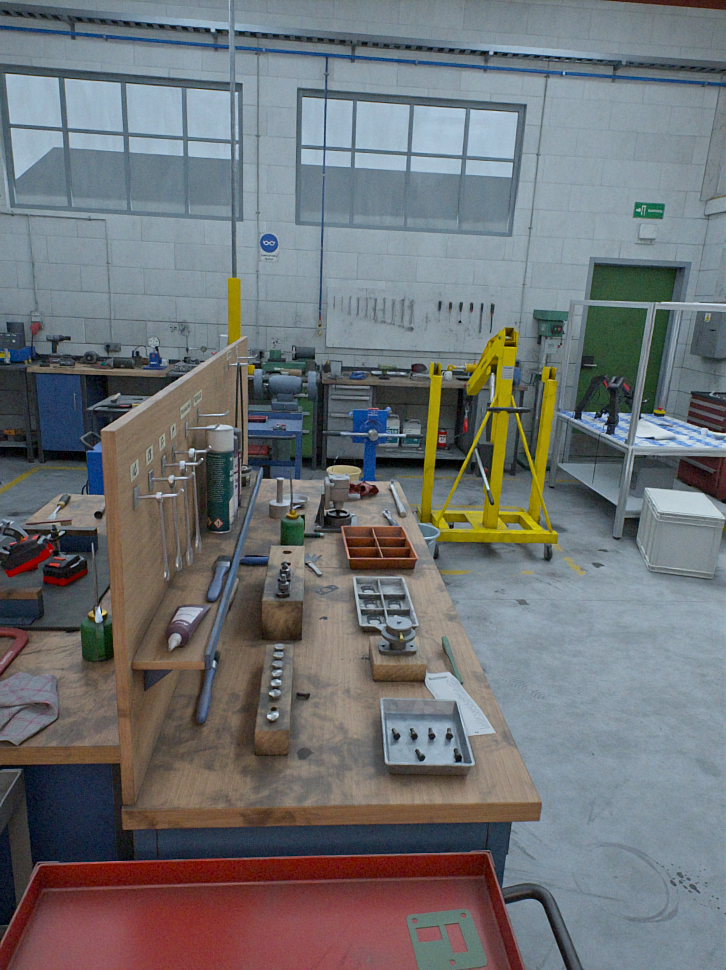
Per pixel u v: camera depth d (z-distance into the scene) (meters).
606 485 5.678
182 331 6.851
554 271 6.968
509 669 3.233
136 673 1.090
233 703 1.383
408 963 0.958
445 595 1.928
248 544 2.238
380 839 1.185
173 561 1.368
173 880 1.060
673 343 6.147
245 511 1.783
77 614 1.756
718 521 4.328
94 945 0.963
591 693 3.070
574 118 6.585
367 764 1.224
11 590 1.704
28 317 6.705
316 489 2.892
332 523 2.417
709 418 5.952
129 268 6.651
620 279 7.200
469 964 0.960
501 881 1.231
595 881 2.078
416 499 5.846
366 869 1.084
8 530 1.781
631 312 7.305
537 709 2.929
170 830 1.147
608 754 2.662
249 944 0.974
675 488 5.689
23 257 6.552
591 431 5.520
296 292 6.831
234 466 1.678
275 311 6.866
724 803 2.433
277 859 1.065
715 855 2.202
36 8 5.858
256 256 6.708
